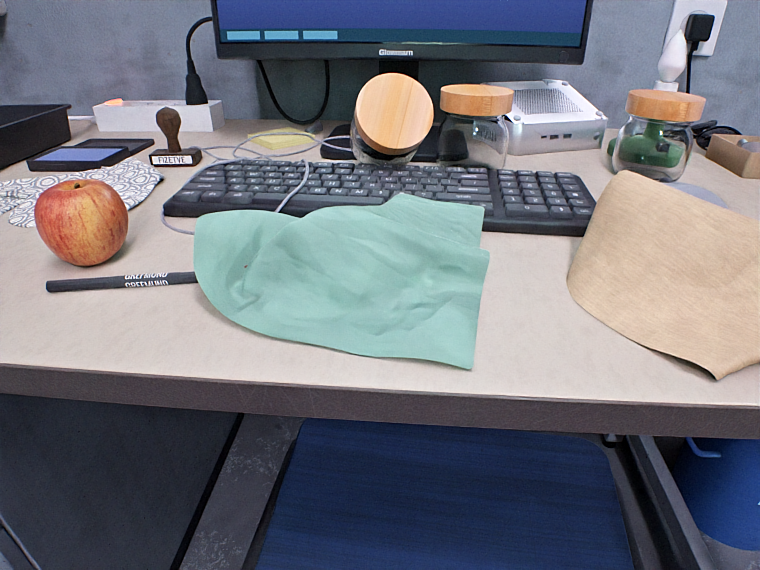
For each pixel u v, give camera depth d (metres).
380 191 0.478
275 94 0.854
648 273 0.316
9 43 0.835
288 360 0.285
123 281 0.352
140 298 0.344
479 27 0.598
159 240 0.428
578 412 0.261
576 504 0.529
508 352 0.293
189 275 0.358
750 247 0.294
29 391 0.288
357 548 0.486
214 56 0.826
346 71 0.825
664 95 0.543
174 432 0.844
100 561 0.636
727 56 0.761
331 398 0.269
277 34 0.620
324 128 0.811
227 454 1.129
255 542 0.502
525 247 0.419
